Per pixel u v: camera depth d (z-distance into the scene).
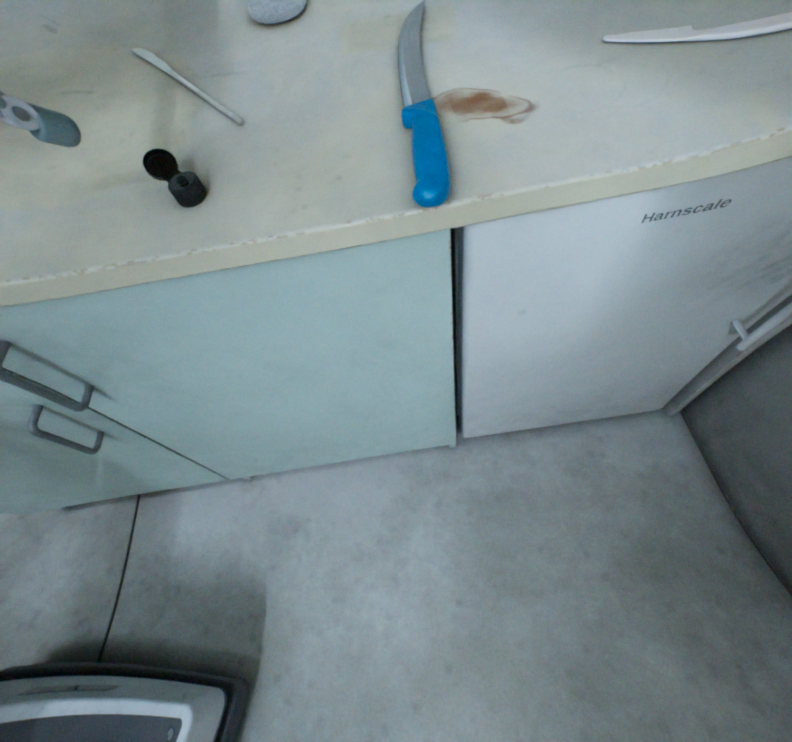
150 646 1.002
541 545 0.987
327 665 0.933
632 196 0.454
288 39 0.534
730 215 0.497
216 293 0.473
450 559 0.998
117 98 0.516
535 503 1.031
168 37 0.571
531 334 0.674
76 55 0.566
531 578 0.958
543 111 0.404
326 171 0.405
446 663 0.907
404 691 0.895
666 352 0.782
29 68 0.556
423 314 0.550
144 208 0.415
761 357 0.821
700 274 0.587
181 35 0.571
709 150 0.352
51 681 0.852
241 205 0.398
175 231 0.393
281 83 0.489
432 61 0.469
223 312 0.502
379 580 0.997
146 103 0.505
